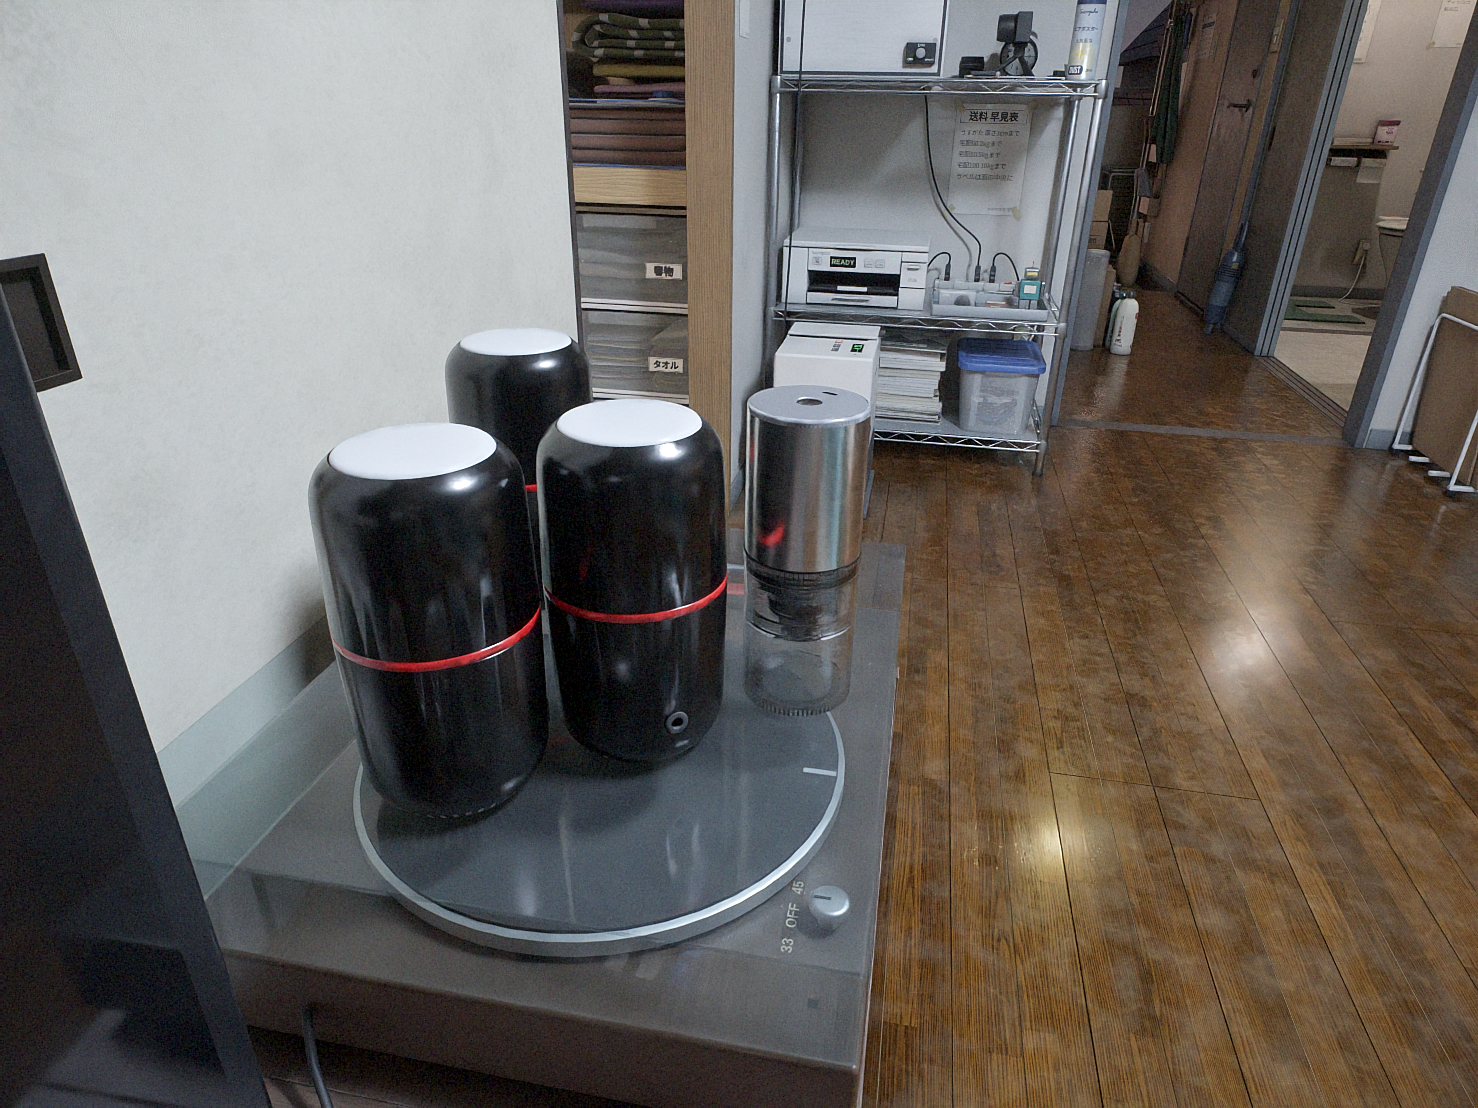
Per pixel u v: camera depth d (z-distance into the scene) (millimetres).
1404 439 2777
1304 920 1159
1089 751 1457
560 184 1116
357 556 377
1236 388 3395
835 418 459
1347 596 1942
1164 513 2326
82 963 238
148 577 559
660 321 2601
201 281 578
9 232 454
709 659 473
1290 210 3604
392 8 747
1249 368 3664
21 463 209
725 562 468
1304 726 1527
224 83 581
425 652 394
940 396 2709
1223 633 1795
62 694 225
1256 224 3971
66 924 232
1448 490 2456
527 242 1041
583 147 2189
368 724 419
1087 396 3266
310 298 682
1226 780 1400
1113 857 1251
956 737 1484
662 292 2270
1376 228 4928
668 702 464
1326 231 4978
